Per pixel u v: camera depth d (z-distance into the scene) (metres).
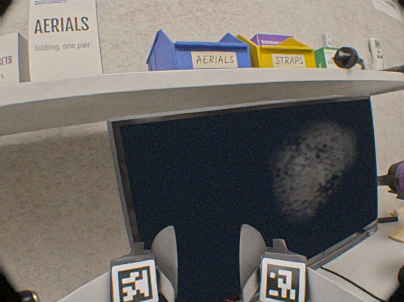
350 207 0.281
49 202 0.391
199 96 0.283
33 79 0.235
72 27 0.251
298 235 0.245
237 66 0.262
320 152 0.257
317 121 0.255
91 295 0.065
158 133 0.186
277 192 0.233
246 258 0.100
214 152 0.205
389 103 0.810
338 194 0.271
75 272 0.405
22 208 0.371
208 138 0.203
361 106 0.289
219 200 0.207
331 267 0.489
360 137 0.288
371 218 0.303
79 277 0.408
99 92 0.188
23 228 0.371
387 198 0.809
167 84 0.211
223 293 0.210
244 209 0.218
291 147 0.240
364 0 0.767
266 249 0.112
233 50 0.260
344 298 0.054
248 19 0.552
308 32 0.633
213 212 0.205
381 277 0.403
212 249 0.205
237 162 0.214
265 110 0.226
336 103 0.268
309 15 0.637
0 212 0.354
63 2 0.245
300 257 0.080
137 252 0.092
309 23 0.636
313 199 0.253
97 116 0.323
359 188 0.288
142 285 0.082
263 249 0.108
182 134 0.193
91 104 0.226
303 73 0.276
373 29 0.779
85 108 0.243
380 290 0.366
